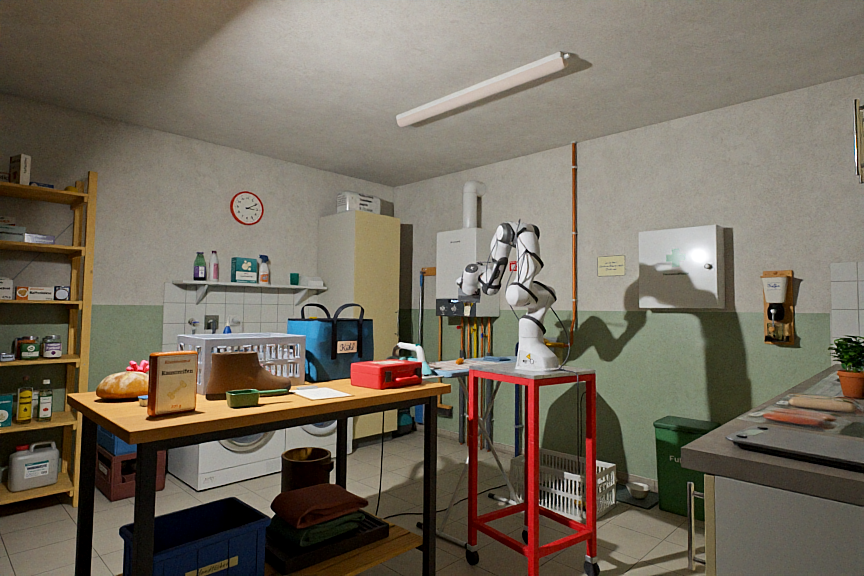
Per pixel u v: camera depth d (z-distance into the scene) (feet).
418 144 12.807
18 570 7.301
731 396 9.933
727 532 3.018
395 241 14.839
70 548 7.981
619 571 7.480
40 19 7.409
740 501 2.978
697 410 10.349
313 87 9.578
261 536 5.725
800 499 2.780
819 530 2.716
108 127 11.261
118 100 10.294
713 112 10.399
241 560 5.547
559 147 12.886
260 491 10.559
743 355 9.822
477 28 7.506
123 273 11.392
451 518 9.309
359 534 6.620
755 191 9.810
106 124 11.235
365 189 16.438
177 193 12.269
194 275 12.067
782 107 9.563
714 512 3.077
